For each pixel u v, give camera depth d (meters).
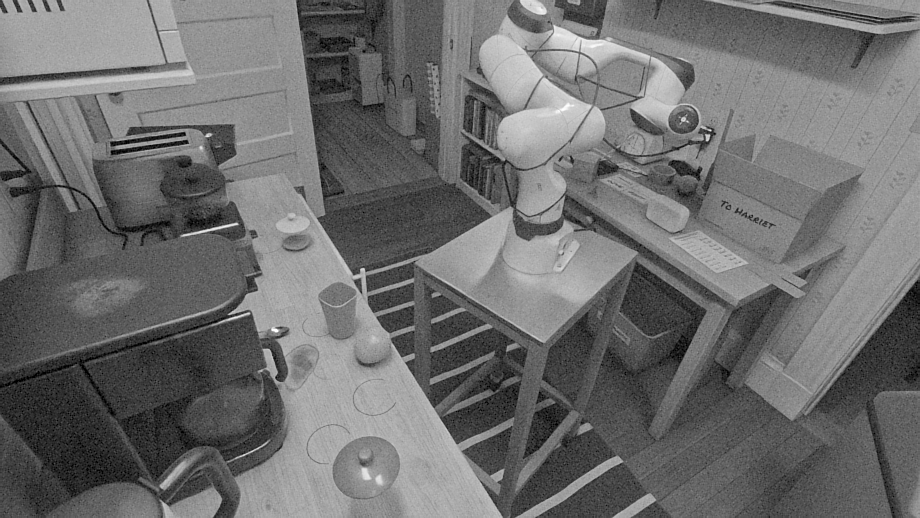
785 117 1.669
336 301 0.953
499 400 1.930
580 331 2.280
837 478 1.278
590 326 2.232
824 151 1.595
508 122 0.959
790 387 1.893
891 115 1.421
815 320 1.766
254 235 1.074
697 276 1.428
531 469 1.480
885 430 1.147
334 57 4.766
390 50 4.262
